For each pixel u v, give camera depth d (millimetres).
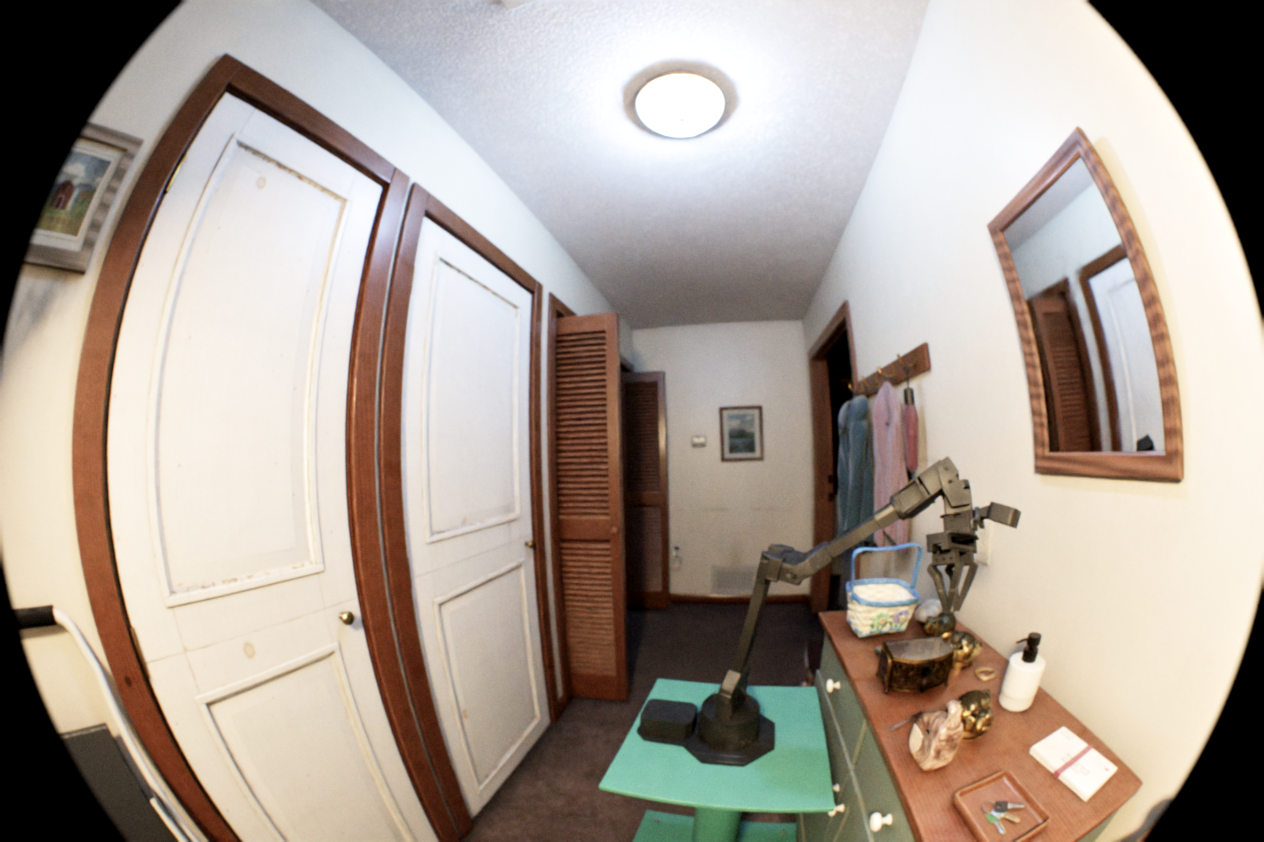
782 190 1368
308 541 617
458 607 1085
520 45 642
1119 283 218
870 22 445
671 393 3307
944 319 880
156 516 281
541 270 1676
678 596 3268
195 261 317
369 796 566
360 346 739
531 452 1599
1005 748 290
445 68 664
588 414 1823
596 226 1711
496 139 1038
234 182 337
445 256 1025
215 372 406
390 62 568
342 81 471
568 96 878
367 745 623
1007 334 596
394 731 721
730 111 944
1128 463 257
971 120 445
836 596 3048
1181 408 133
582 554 1831
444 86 736
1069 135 177
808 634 2409
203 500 384
